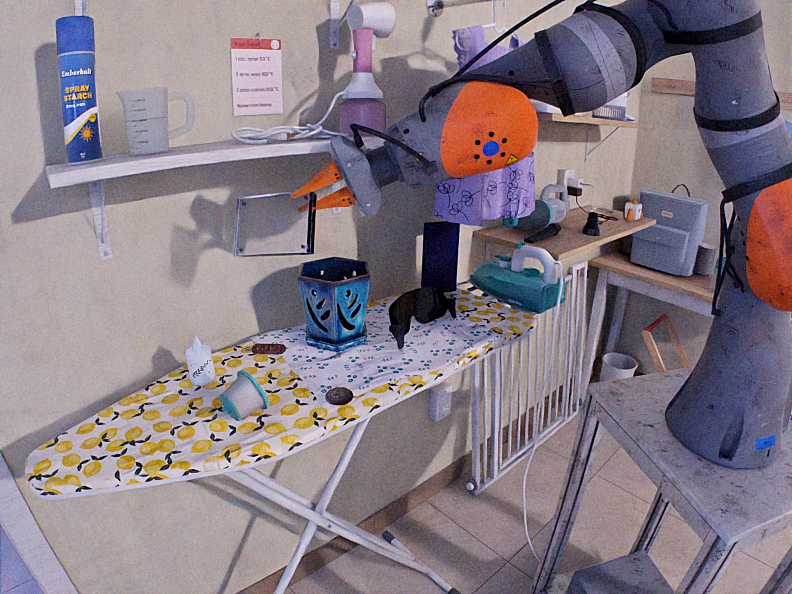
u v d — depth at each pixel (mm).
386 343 942
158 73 708
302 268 906
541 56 571
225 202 872
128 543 912
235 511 1105
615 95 592
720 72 527
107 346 788
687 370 983
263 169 905
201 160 628
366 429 1350
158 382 783
